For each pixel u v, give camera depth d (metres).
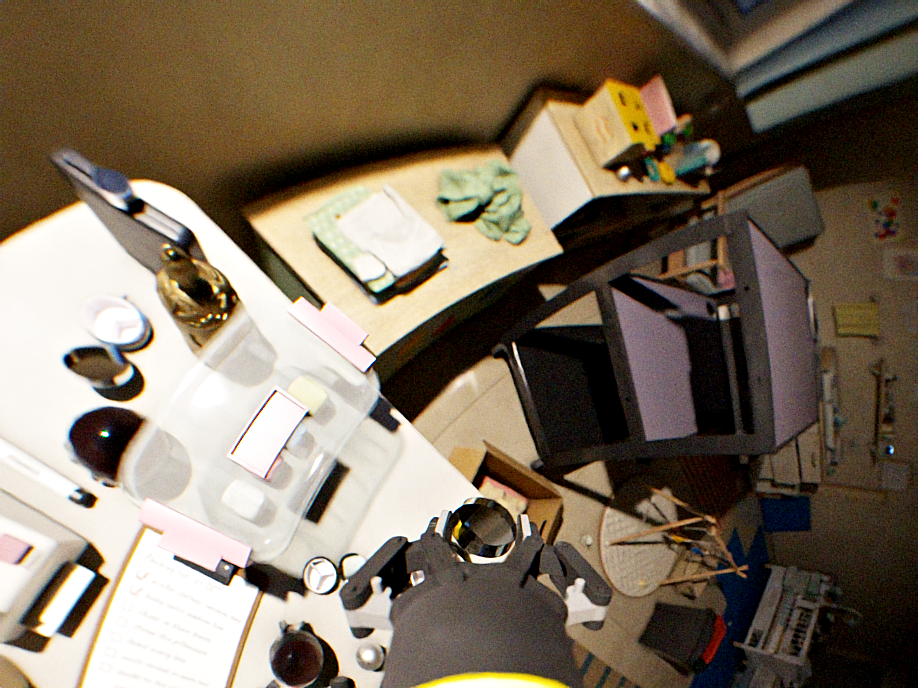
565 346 0.924
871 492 2.745
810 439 2.156
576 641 1.726
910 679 5.161
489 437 1.003
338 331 0.130
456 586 0.089
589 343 0.999
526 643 0.085
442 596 0.085
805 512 3.521
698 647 1.991
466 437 0.929
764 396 0.564
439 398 0.786
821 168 0.578
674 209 1.076
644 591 2.102
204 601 0.136
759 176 0.568
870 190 0.584
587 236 0.764
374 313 0.294
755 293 0.409
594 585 0.161
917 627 4.122
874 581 3.953
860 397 1.954
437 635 0.073
